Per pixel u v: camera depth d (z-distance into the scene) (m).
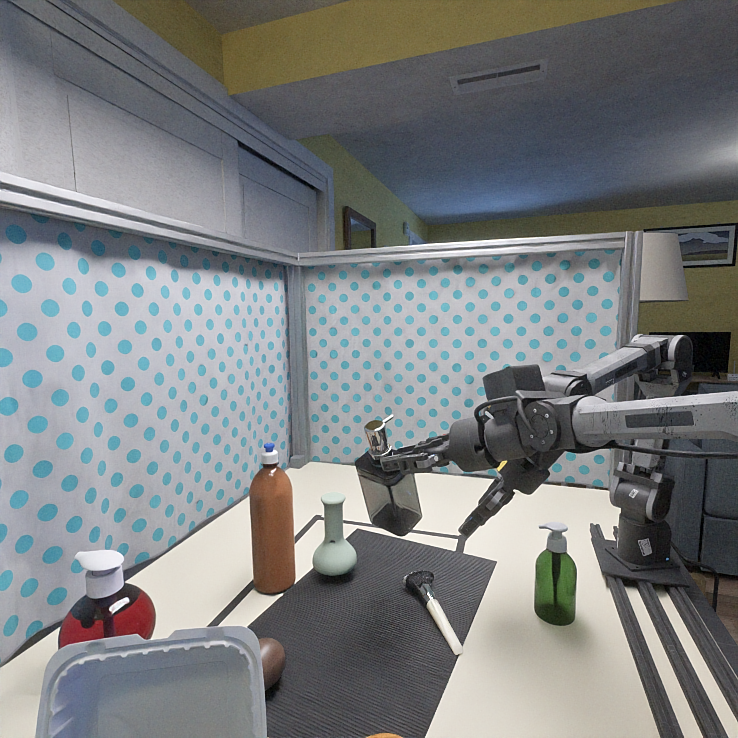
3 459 0.670
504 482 0.707
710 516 2.012
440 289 1.363
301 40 1.667
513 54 1.540
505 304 1.310
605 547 0.903
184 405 1.036
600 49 1.519
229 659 0.439
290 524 0.822
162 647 0.410
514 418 0.549
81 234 0.783
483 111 2.483
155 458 0.946
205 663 0.436
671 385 0.817
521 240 1.221
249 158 2.062
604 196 4.368
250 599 0.805
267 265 1.371
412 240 4.878
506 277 1.300
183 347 1.030
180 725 0.424
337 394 1.505
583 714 0.565
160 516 0.962
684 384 0.821
